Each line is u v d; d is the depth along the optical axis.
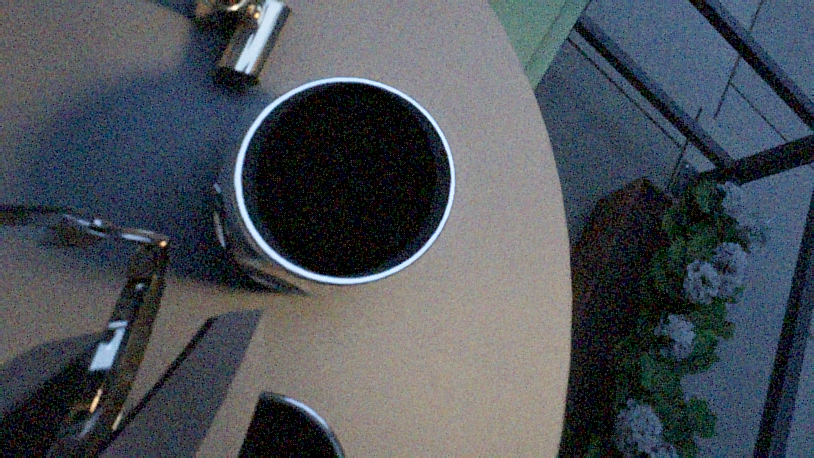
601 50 1.340
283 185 0.263
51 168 0.270
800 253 1.111
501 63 0.420
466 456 0.324
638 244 1.232
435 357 0.331
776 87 1.234
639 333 1.064
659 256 1.115
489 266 0.366
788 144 1.361
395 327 0.324
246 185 0.255
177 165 0.292
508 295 0.367
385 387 0.312
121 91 0.290
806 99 1.251
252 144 0.261
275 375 0.288
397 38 0.380
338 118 0.286
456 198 0.368
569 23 0.880
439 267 0.348
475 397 0.337
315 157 0.274
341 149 0.282
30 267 0.259
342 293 0.315
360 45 0.364
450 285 0.349
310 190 0.268
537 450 0.347
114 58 0.293
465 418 0.330
